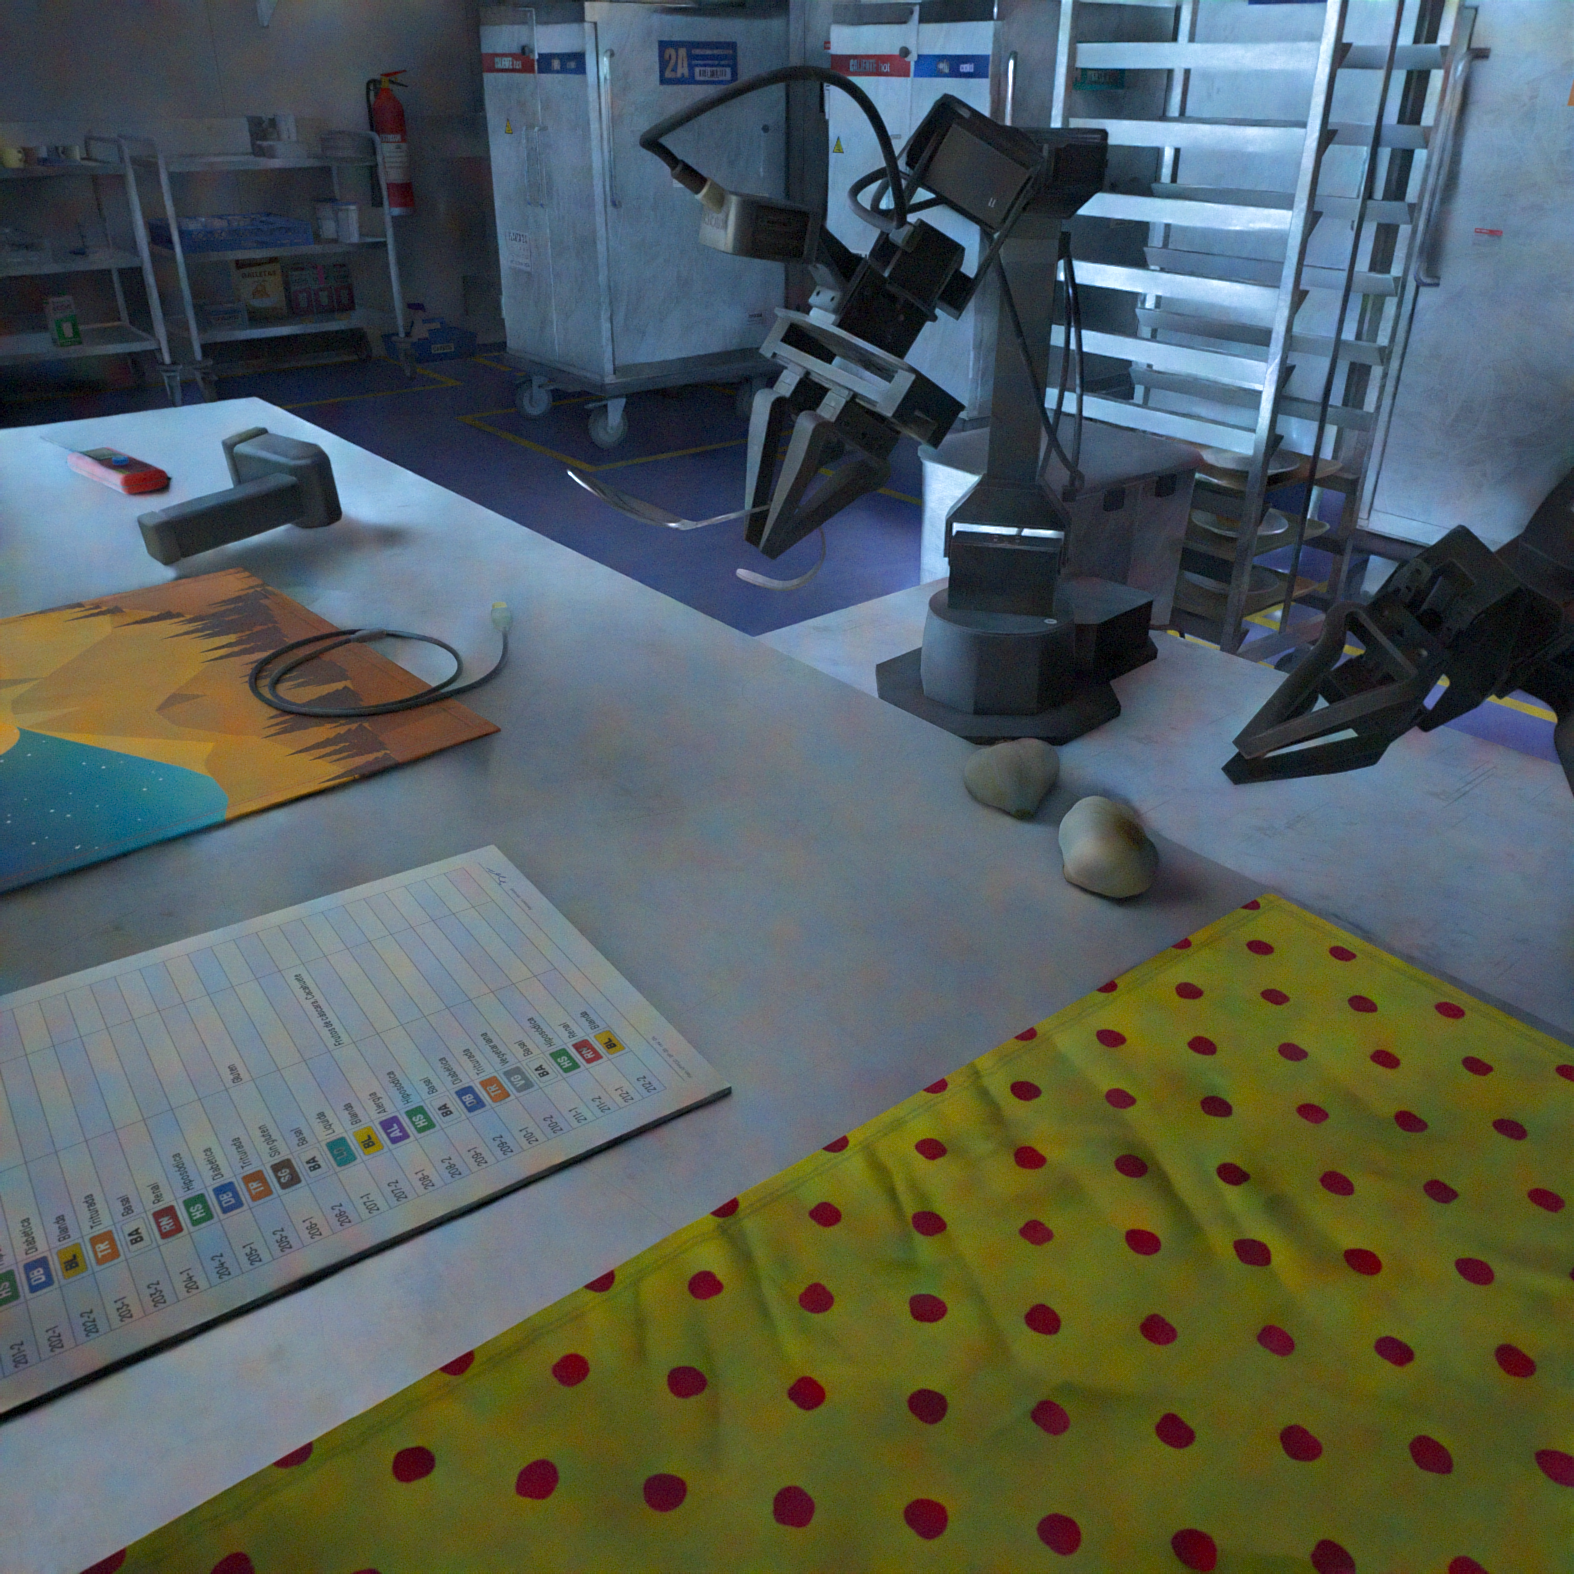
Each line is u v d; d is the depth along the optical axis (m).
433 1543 0.343
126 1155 0.461
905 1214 0.442
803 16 5.446
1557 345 2.823
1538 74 2.706
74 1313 0.403
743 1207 0.444
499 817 0.675
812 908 0.604
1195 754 1.086
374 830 0.663
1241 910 0.603
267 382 5.875
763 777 0.715
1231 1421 0.376
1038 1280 0.419
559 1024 0.525
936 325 4.253
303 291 5.812
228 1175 0.453
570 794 0.697
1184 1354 0.395
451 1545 0.343
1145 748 1.095
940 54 3.931
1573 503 0.609
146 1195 0.445
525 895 0.607
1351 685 0.645
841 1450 0.367
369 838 0.656
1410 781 1.047
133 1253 0.423
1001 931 0.589
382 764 0.720
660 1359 0.392
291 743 0.742
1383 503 3.218
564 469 4.649
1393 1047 0.519
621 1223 0.439
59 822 0.663
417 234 6.347
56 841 0.647
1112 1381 0.387
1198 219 2.428
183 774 0.709
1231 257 2.729
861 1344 0.397
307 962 0.560
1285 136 2.260
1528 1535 0.347
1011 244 1.010
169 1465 0.363
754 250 0.624
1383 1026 0.531
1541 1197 0.451
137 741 0.743
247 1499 0.353
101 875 0.625
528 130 4.622
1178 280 2.495
